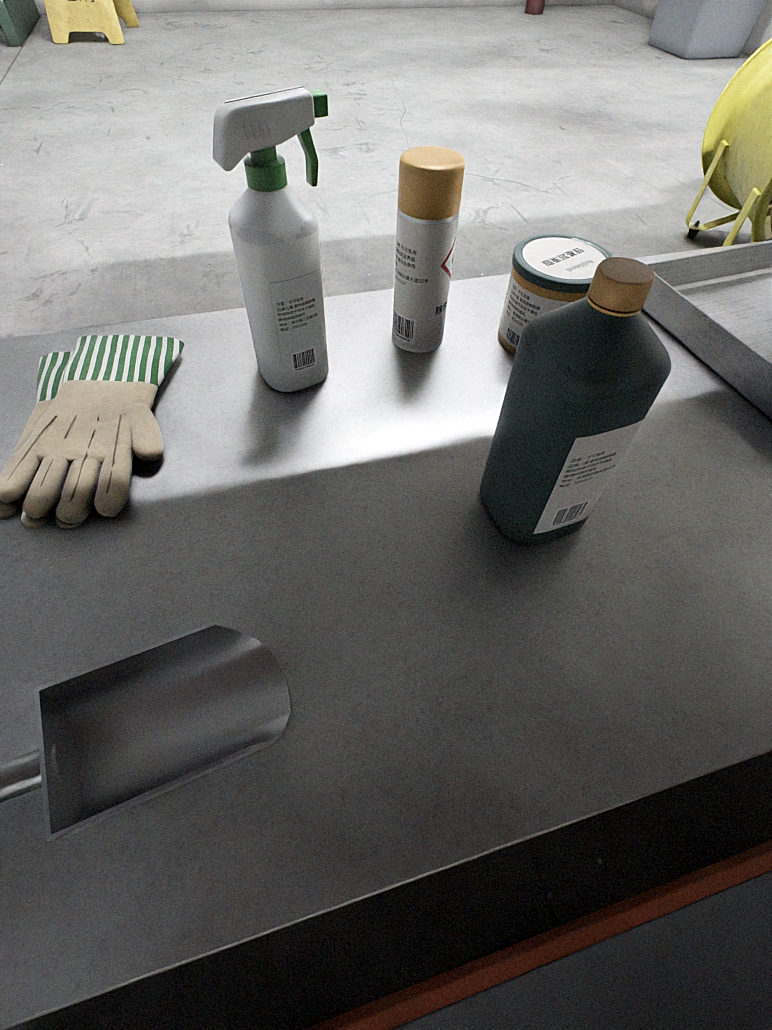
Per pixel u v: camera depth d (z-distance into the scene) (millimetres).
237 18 2687
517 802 332
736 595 431
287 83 1989
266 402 562
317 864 309
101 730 346
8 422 532
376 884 304
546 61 2314
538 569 441
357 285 1091
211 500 477
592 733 360
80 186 1357
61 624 398
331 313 672
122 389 531
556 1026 326
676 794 514
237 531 456
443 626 406
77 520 444
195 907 295
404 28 2652
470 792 335
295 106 401
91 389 529
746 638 407
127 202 1306
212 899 298
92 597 413
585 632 406
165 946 284
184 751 343
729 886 373
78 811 315
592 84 2103
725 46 2406
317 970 426
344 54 2289
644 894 394
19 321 977
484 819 326
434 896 458
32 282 1062
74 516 440
